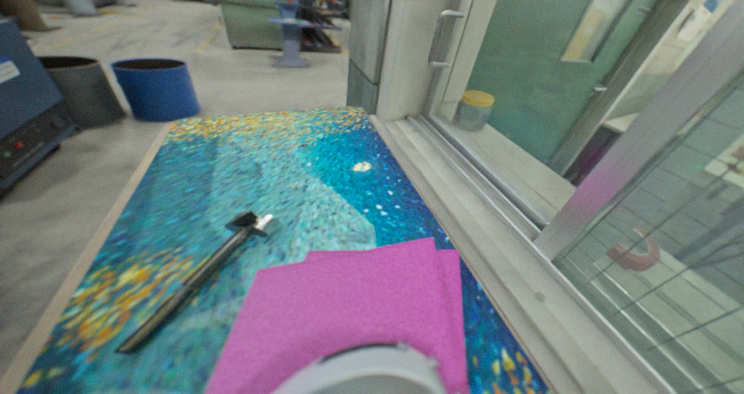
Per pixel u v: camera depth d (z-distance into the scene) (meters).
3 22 0.914
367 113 0.468
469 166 0.347
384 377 0.077
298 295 0.156
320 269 0.172
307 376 0.096
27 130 0.977
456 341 0.157
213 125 0.340
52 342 0.138
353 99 0.548
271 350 0.131
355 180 0.296
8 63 0.916
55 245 0.844
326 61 3.291
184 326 0.154
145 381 0.132
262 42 3.137
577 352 0.176
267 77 2.455
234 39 2.969
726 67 0.129
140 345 0.140
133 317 0.153
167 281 0.173
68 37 2.428
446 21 0.379
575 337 0.184
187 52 2.656
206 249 0.196
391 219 0.255
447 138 0.404
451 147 0.380
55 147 1.172
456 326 0.164
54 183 1.044
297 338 0.137
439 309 0.163
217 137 0.319
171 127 0.321
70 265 0.802
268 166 0.290
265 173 0.279
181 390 0.131
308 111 0.424
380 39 0.382
